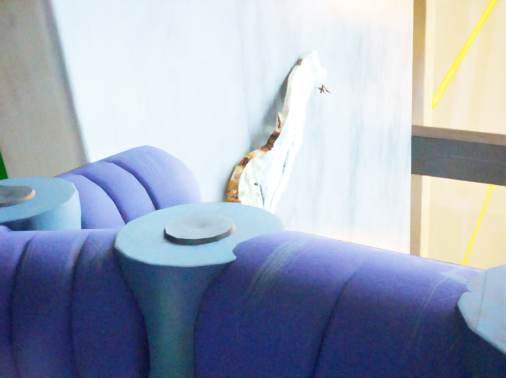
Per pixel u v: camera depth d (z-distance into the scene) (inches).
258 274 2.77
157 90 5.97
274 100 8.14
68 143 5.20
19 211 3.59
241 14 7.14
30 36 4.85
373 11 11.03
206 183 6.96
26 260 3.12
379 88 11.90
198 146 6.72
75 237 3.25
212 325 2.78
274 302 2.67
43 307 3.01
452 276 2.55
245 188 7.47
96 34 5.17
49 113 5.13
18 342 3.02
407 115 13.90
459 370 2.24
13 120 5.33
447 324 2.33
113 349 2.99
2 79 5.17
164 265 2.87
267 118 8.04
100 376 3.05
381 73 11.89
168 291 2.90
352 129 10.89
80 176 4.14
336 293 2.60
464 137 76.96
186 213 3.41
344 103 10.38
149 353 3.05
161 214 3.42
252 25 7.39
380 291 2.52
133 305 2.99
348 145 10.82
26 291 3.04
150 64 5.83
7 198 3.73
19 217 3.51
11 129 5.39
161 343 2.99
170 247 3.03
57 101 5.04
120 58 5.46
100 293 3.00
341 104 10.27
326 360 2.48
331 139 10.09
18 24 4.85
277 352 2.59
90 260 3.09
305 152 9.24
